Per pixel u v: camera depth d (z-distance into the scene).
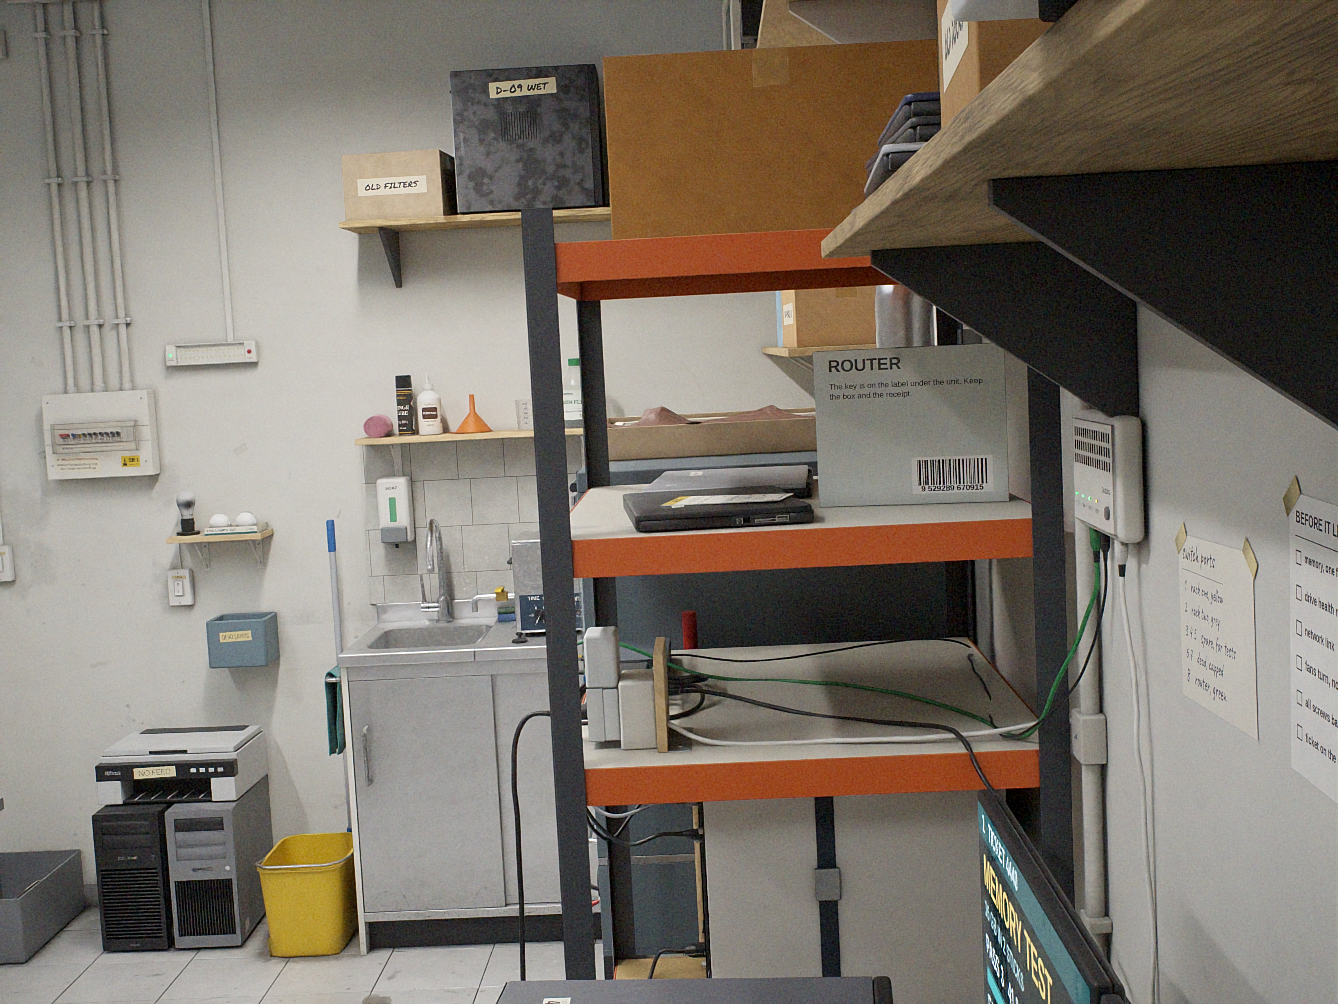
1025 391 2.224
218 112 5.172
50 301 5.242
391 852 4.807
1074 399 1.820
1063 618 1.884
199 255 5.215
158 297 5.231
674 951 2.607
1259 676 1.304
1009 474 2.376
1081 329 1.627
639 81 2.161
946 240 1.525
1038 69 0.590
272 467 5.273
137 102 5.175
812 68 2.157
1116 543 1.655
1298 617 1.207
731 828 2.222
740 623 2.757
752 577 2.750
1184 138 0.773
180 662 5.341
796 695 2.258
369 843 4.806
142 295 5.232
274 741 5.358
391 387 5.239
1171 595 1.549
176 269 5.221
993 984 1.552
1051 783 1.902
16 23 5.162
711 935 2.236
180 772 4.976
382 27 5.133
